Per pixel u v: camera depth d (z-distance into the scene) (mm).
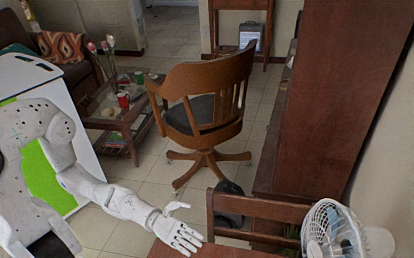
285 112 1170
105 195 902
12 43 2968
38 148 1752
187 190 2410
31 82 1603
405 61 992
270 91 3426
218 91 1700
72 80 2985
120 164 2683
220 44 3924
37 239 993
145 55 4333
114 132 2764
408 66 956
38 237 992
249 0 3243
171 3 5281
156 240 1098
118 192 880
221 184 1828
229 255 1038
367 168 1204
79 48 3115
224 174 2514
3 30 2878
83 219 2264
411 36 981
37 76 1650
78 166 1031
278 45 3761
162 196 2380
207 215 1114
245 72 1721
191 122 1853
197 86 1632
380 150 1080
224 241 2055
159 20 5382
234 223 1981
